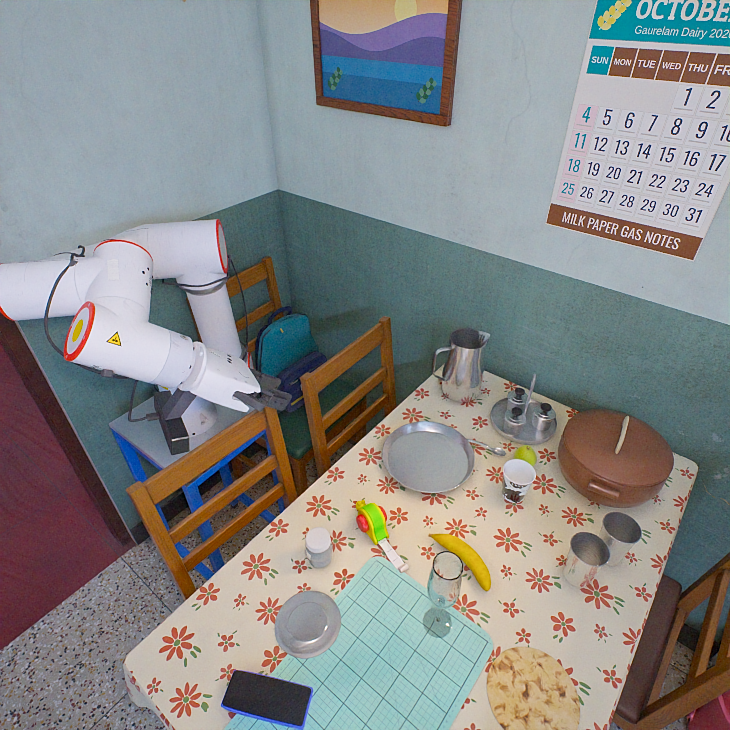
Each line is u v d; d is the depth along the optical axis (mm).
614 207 1124
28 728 1476
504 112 1177
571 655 926
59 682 1571
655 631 1237
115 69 1247
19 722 1488
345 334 1990
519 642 944
